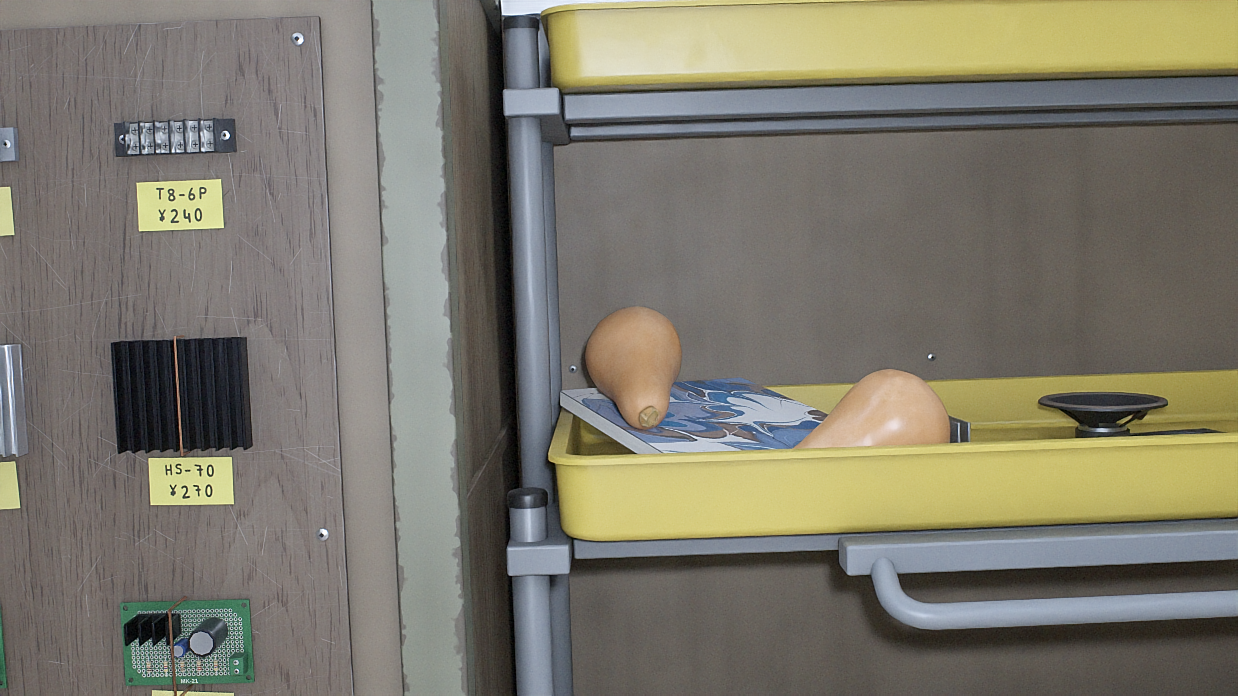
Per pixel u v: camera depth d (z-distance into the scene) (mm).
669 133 926
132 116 649
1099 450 684
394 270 648
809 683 1067
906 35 766
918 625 636
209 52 647
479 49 964
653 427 785
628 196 1035
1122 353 1047
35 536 665
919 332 1045
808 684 1067
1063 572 1061
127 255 654
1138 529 680
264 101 649
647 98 805
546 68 956
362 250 659
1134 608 633
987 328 1045
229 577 668
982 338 1046
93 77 647
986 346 1046
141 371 647
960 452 684
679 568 1059
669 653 1064
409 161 644
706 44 766
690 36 765
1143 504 688
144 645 667
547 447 801
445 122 651
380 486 669
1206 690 1070
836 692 1068
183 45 646
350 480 669
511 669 1061
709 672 1066
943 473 685
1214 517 695
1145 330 1046
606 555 725
